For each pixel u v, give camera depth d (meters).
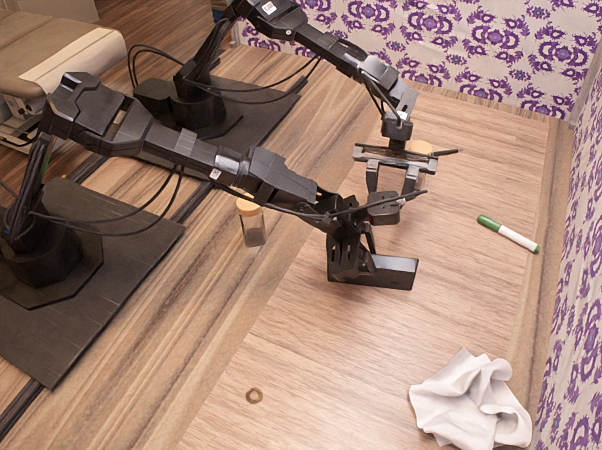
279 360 0.739
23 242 0.741
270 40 1.416
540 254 0.866
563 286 0.773
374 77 0.785
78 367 0.736
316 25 1.308
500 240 0.891
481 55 1.150
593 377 0.495
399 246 0.889
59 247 0.784
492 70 1.164
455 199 0.970
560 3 0.970
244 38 1.454
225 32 0.924
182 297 0.826
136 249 0.869
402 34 1.210
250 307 0.808
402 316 0.786
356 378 0.714
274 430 0.663
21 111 2.084
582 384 0.521
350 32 1.276
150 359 0.745
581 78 1.065
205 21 3.711
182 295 0.829
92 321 0.765
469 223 0.924
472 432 0.618
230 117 1.133
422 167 0.795
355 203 0.761
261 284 0.840
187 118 1.082
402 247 0.887
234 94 1.220
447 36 1.157
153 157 1.053
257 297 0.822
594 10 0.943
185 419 0.677
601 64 0.990
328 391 0.701
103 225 0.914
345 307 0.802
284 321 0.787
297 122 1.170
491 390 0.660
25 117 2.650
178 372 0.729
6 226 0.676
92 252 0.856
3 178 2.460
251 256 0.884
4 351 0.727
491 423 0.625
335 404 0.687
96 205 0.953
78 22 2.374
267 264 0.871
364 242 0.898
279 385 0.710
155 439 0.657
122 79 3.122
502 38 1.093
